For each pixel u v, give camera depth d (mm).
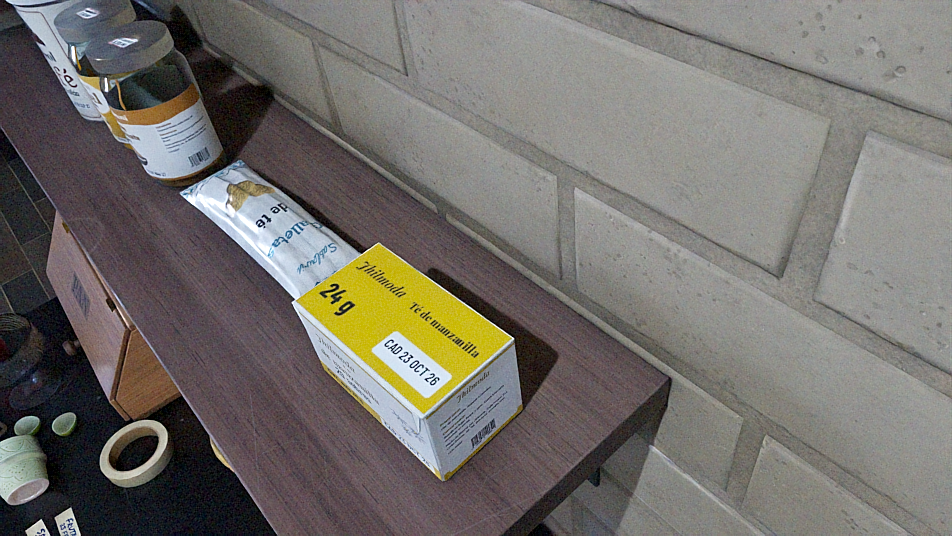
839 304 303
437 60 452
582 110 368
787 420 376
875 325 294
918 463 320
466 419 388
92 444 1114
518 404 426
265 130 707
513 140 440
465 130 475
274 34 652
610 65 334
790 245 311
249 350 497
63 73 716
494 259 534
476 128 467
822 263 303
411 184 602
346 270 440
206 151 636
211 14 764
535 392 443
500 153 455
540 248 483
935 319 271
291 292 498
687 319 396
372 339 396
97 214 637
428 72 469
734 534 491
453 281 522
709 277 362
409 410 362
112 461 1073
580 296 481
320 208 605
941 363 279
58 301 1368
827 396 342
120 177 676
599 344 465
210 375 485
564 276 483
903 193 253
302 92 677
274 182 640
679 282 383
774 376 365
